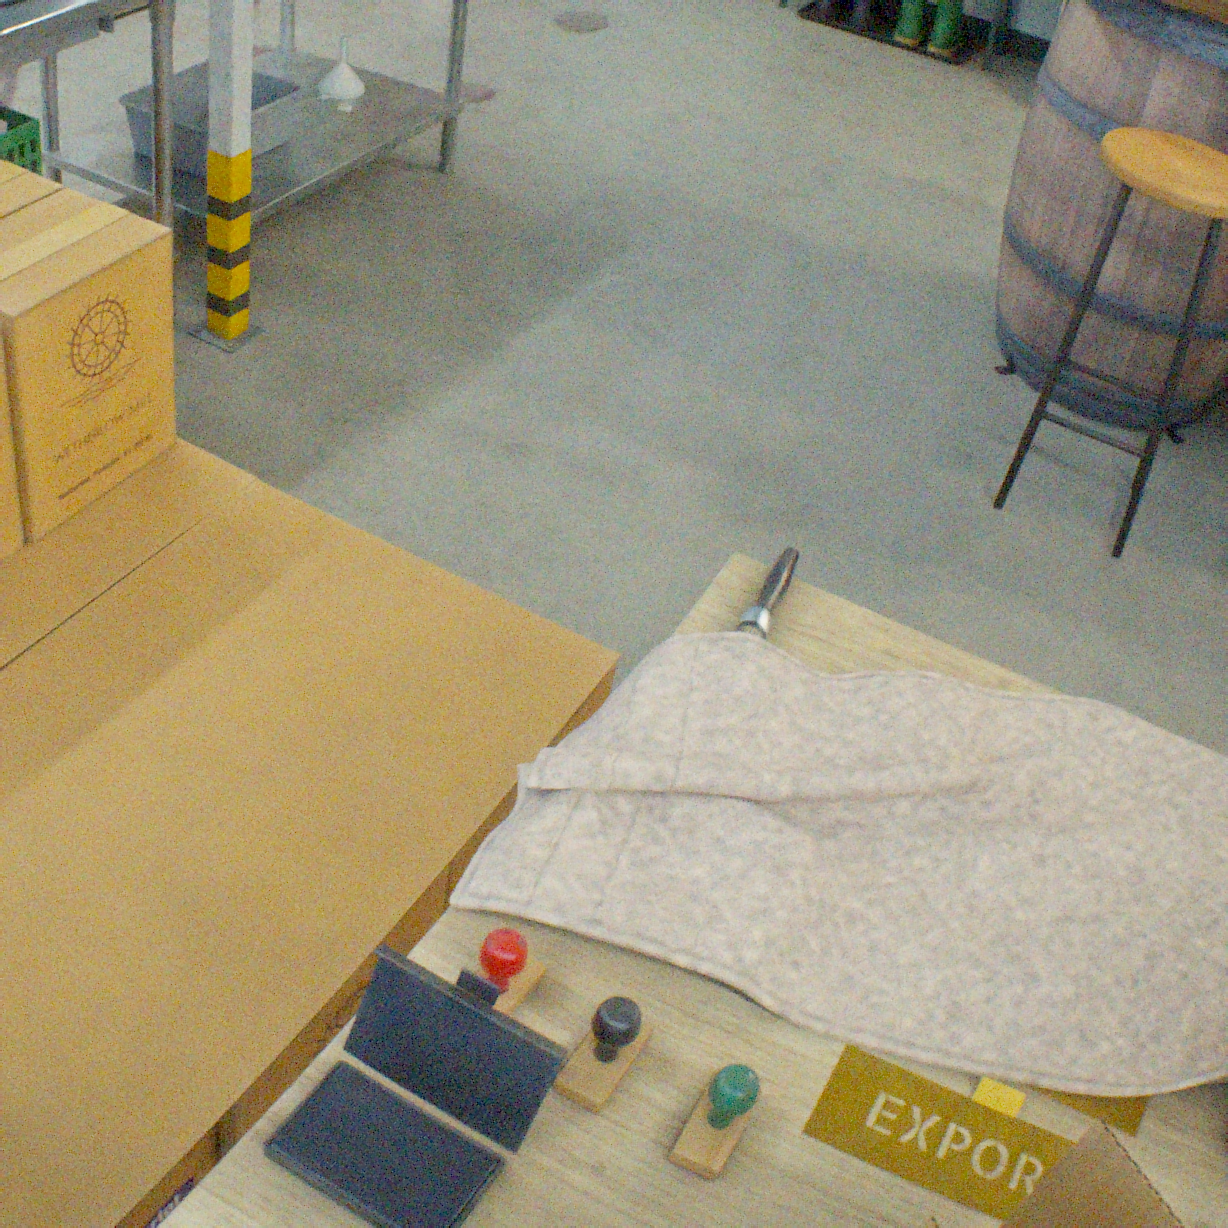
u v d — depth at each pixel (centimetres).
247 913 127.3
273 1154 66.6
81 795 138.1
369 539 175.7
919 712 94.5
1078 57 267.5
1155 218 257.8
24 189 180.6
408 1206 64.1
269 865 132.4
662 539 249.9
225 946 123.8
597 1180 66.8
